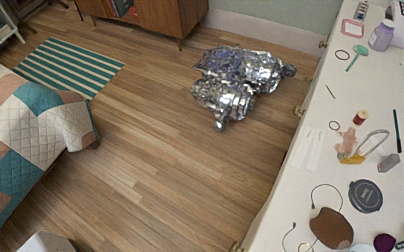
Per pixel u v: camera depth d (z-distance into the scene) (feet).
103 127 5.287
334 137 1.788
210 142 4.692
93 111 5.594
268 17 5.553
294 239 1.450
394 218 1.390
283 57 5.679
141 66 6.223
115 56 6.614
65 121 3.732
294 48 5.748
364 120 1.722
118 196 4.350
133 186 4.417
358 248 1.326
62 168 4.851
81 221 4.181
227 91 4.313
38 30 8.202
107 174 4.631
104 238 3.964
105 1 6.325
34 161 3.718
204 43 6.367
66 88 6.166
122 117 5.368
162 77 5.885
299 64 5.486
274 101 5.009
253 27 5.959
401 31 2.079
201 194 4.156
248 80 4.636
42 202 4.485
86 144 4.152
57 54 7.100
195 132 4.870
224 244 3.660
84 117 4.283
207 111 5.118
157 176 4.458
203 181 4.278
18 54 7.546
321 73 2.155
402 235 1.317
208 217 3.925
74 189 4.550
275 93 5.120
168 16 5.377
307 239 1.436
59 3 8.693
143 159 4.699
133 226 4.014
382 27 2.033
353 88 2.010
